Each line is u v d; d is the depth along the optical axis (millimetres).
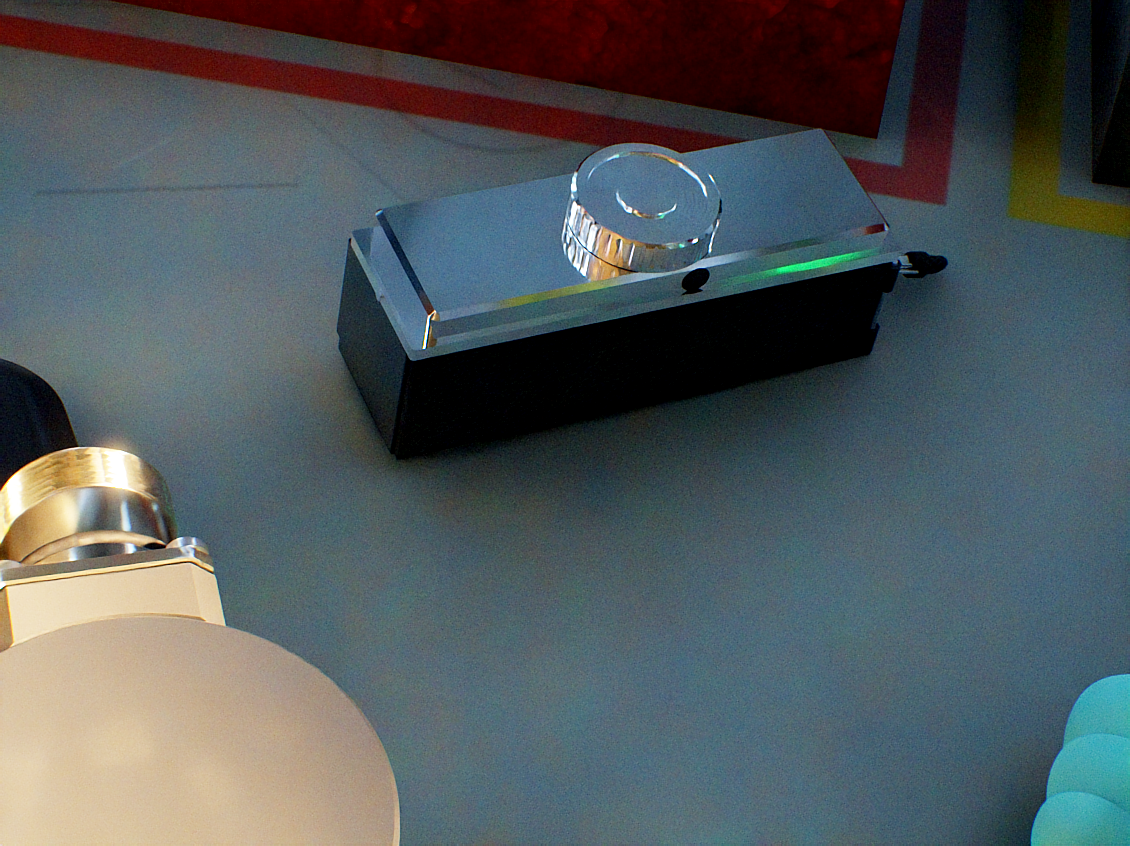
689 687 426
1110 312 494
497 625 432
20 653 308
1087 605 444
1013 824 412
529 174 509
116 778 297
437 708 419
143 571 318
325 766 300
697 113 525
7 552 330
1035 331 489
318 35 533
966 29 551
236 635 312
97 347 469
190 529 441
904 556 449
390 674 423
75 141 506
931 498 458
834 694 427
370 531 444
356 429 460
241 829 293
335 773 299
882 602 441
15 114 510
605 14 515
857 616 439
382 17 526
